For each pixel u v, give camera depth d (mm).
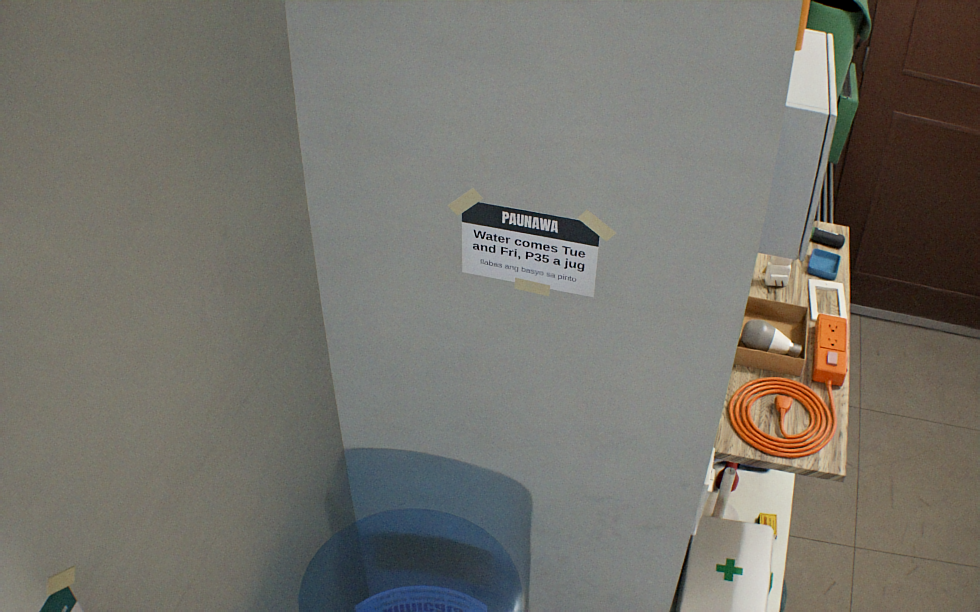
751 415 1543
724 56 847
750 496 1888
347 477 1413
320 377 1240
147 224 783
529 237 1042
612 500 1282
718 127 895
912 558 2654
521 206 1020
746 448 1489
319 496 1311
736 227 960
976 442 3003
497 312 1125
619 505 1285
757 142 893
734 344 1056
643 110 907
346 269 1148
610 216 996
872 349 3364
